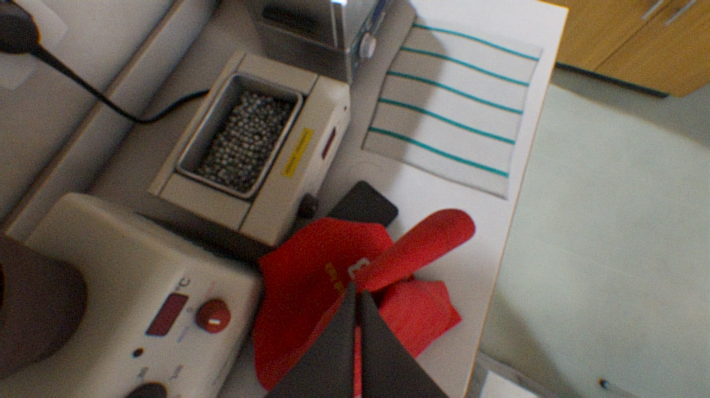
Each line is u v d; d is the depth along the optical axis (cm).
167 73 43.0
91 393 18.3
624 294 114.9
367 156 38.6
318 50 36.1
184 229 34.1
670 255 118.7
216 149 33.0
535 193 128.4
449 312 28.0
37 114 31.7
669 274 116.6
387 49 43.8
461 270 33.8
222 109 33.2
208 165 33.5
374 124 39.9
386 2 41.3
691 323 111.1
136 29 38.1
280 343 30.8
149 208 37.4
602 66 131.3
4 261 14.6
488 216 35.6
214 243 35.8
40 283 16.0
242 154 33.1
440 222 16.5
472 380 45.3
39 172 33.9
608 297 114.8
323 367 7.4
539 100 40.3
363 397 6.8
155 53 40.1
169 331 21.1
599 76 142.9
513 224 124.6
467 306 32.7
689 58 114.6
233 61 33.9
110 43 35.8
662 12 104.8
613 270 117.7
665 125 136.2
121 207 27.4
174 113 41.6
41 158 33.5
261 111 34.7
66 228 21.3
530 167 132.2
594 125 137.4
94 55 34.7
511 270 119.0
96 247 20.8
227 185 31.7
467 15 45.3
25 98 30.3
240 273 25.2
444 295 28.7
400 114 40.3
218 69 43.7
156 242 21.2
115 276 20.2
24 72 26.0
